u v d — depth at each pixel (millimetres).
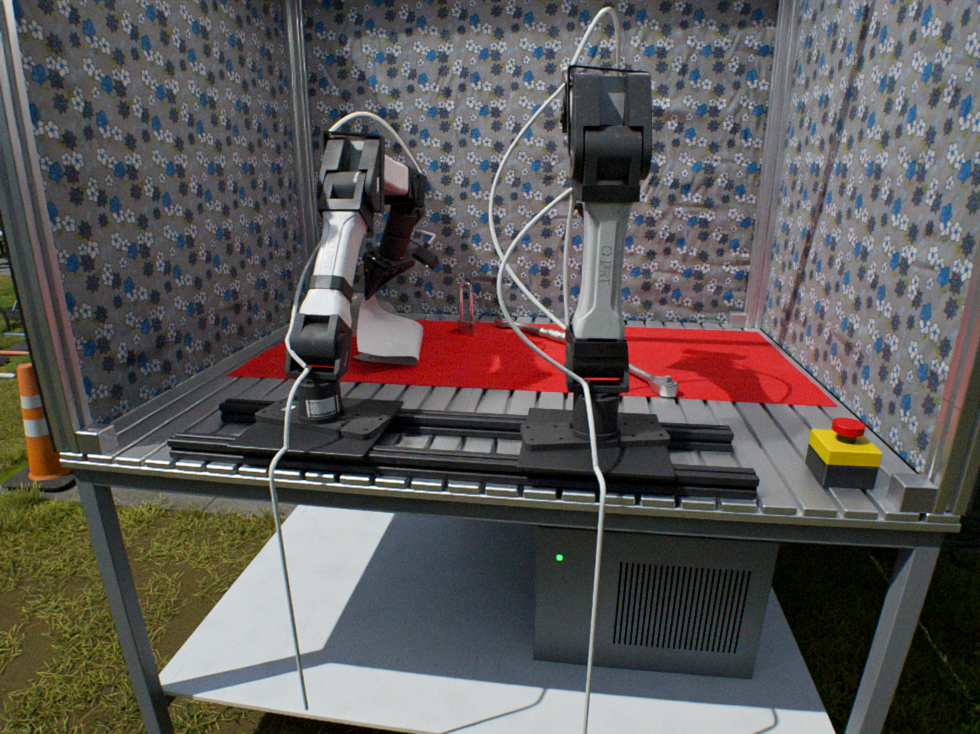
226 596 1307
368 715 1018
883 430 904
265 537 1910
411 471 798
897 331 875
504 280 1639
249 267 1387
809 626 1517
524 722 1006
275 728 1239
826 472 763
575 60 711
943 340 758
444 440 911
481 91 1495
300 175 1589
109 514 921
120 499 2104
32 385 2123
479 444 898
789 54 1337
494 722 1006
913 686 1287
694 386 1129
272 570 1397
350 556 1452
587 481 767
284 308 1569
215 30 1197
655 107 1450
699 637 1069
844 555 1757
